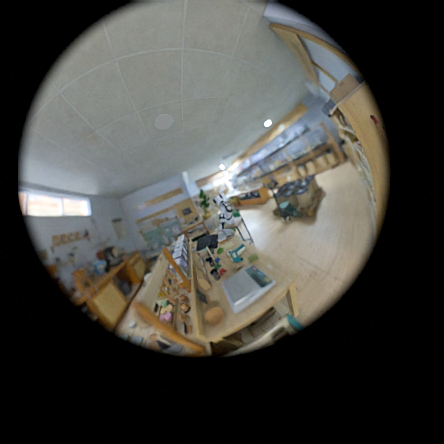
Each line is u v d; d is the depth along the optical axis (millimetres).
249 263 483
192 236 2460
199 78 743
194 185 6717
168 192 3155
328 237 451
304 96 1520
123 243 1806
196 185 6741
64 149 384
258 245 1383
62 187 597
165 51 355
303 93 1366
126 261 1093
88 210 1218
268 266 363
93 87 273
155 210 2874
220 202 1469
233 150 3936
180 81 703
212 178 6998
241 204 4475
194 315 146
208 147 2629
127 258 1190
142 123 966
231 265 548
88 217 1102
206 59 539
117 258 1053
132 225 2500
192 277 469
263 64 644
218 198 1565
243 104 1430
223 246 897
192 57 486
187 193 3282
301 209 1309
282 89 1179
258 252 548
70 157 512
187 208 3086
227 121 1800
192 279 446
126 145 1111
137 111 780
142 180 2479
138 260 1444
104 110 513
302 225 1049
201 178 6920
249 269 395
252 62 621
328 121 1439
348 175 701
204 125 1637
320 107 1497
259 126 2711
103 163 1058
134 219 2594
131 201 2784
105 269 638
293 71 699
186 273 560
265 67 691
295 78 858
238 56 541
